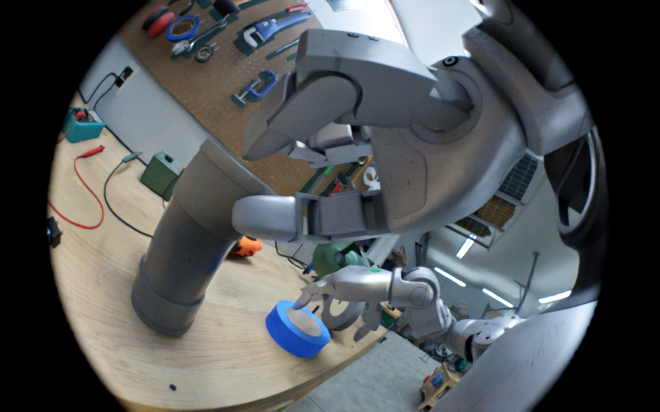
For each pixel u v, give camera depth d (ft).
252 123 0.189
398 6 1.797
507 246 6.098
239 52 1.174
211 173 0.320
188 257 0.327
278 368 0.536
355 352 1.087
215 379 0.291
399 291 0.643
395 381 5.135
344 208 0.293
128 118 0.700
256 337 0.652
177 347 0.289
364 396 3.492
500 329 0.310
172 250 0.304
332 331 1.258
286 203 0.283
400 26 2.364
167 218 0.309
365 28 1.964
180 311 0.327
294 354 0.696
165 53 0.599
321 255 2.097
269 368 0.506
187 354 0.299
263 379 0.426
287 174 2.468
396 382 5.064
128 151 0.803
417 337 14.570
